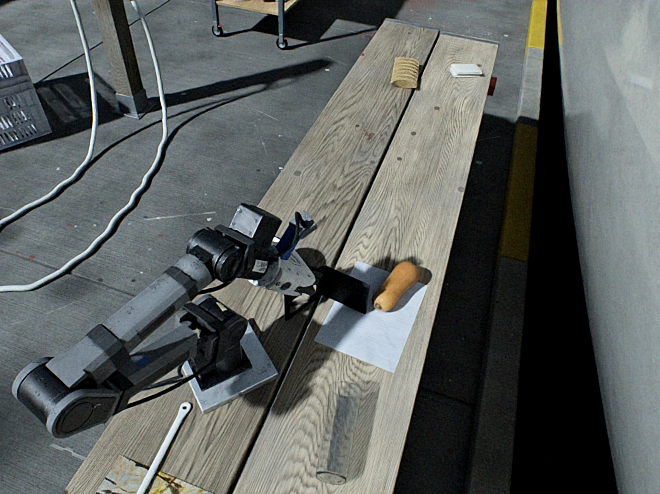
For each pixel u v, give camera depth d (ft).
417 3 13.228
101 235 6.599
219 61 10.363
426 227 4.028
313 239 3.870
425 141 4.894
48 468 4.577
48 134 8.266
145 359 2.318
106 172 7.638
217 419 2.825
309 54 10.786
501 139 8.811
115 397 2.063
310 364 3.102
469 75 5.872
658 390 2.246
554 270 13.634
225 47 10.835
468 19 12.627
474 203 7.541
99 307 5.874
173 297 2.189
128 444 2.700
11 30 10.970
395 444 2.774
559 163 17.197
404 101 5.417
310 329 3.285
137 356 2.324
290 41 11.199
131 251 6.522
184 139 8.344
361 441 2.777
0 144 7.980
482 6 13.320
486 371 5.201
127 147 8.113
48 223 6.808
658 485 2.211
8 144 7.968
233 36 11.244
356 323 3.335
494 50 6.452
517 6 13.460
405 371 3.099
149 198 7.266
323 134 4.892
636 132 2.822
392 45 6.401
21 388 1.901
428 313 3.423
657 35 2.703
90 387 2.000
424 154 4.738
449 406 5.210
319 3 12.886
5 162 7.695
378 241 3.889
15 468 4.561
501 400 4.965
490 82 6.134
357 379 3.045
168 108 8.997
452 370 5.513
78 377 1.906
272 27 11.689
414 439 4.945
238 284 3.521
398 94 5.518
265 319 3.323
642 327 2.490
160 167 7.787
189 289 2.232
